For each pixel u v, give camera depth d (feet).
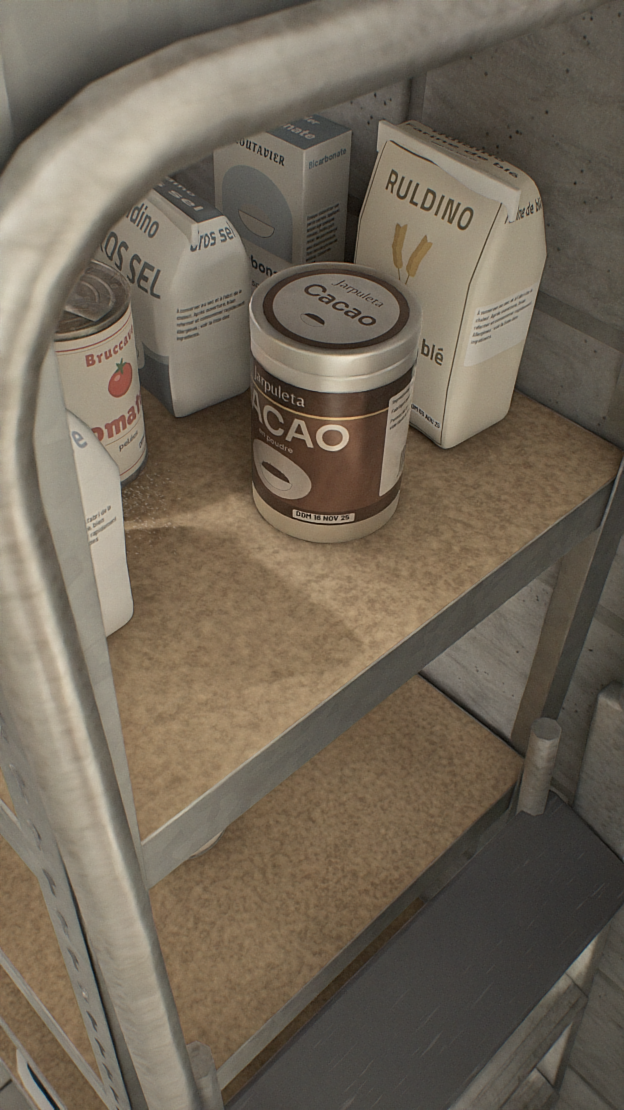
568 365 2.120
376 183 1.872
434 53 0.849
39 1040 3.427
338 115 2.246
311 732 1.633
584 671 2.554
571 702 2.651
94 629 1.060
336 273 1.729
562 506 1.946
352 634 1.704
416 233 1.821
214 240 1.845
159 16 0.745
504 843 2.568
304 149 2.014
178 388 2.011
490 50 1.894
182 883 2.571
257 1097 2.144
